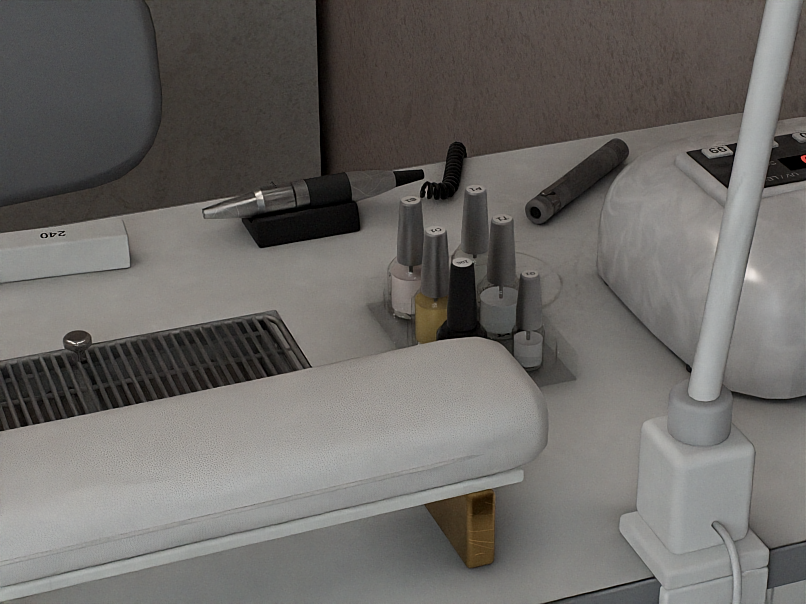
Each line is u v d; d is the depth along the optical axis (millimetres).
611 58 1886
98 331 1239
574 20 1953
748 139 907
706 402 985
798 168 1208
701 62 1713
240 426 967
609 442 1125
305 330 1238
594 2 1901
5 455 946
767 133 904
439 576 1018
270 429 965
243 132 2767
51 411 1159
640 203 1232
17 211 2703
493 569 1023
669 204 1211
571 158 1454
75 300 1274
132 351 1218
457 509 1018
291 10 2707
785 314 1137
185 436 960
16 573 914
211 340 1250
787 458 1110
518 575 1018
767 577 1025
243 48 2708
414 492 993
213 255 1326
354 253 1327
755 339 1144
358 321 1247
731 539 992
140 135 1710
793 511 1065
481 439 979
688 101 1749
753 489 1084
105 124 1692
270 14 2698
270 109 2765
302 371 1015
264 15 2696
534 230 1354
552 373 1191
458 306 1149
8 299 1276
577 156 1456
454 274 1142
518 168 1439
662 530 1012
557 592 1006
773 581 1045
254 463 945
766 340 1142
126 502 923
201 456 946
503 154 1460
